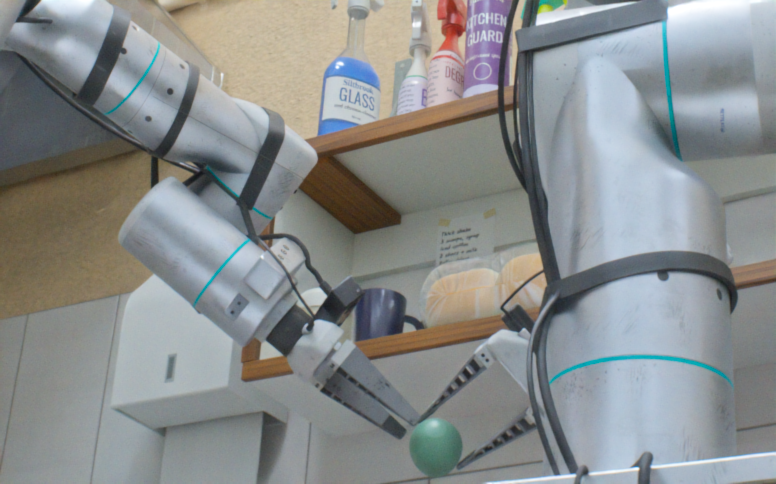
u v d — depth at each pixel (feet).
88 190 9.897
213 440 8.160
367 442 7.860
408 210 8.386
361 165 8.038
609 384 3.346
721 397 3.385
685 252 3.505
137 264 9.345
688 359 3.375
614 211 3.570
